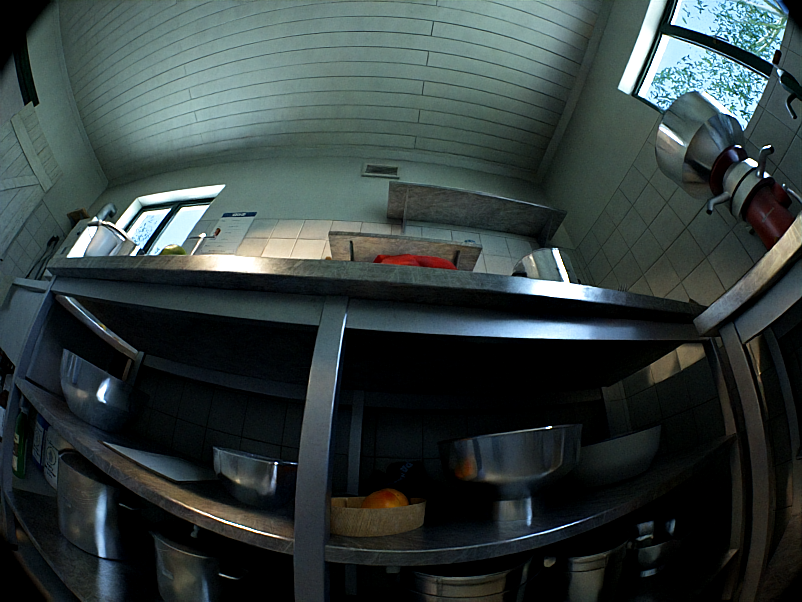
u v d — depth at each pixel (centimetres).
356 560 19.7
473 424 84.7
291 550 19.0
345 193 145.6
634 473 36.9
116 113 91.9
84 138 88.5
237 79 112.4
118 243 47.7
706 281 58.2
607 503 26.7
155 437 61.6
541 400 85.7
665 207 75.9
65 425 16.1
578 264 137.4
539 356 57.5
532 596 38.1
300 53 107.5
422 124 155.6
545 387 81.6
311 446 26.2
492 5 83.5
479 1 82.4
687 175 41.5
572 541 39.2
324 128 155.0
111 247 41.4
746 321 21.2
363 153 171.7
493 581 25.4
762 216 22.3
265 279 34.7
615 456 38.7
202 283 35.2
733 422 30.5
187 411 70.9
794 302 11.3
